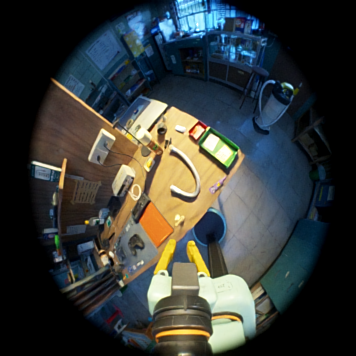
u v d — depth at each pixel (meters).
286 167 0.764
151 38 0.931
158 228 0.422
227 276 0.141
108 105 1.247
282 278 0.315
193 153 0.448
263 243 0.727
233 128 1.124
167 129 0.523
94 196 0.450
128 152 0.532
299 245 0.351
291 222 0.610
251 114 1.059
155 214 0.440
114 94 1.254
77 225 0.381
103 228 0.567
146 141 0.350
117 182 0.486
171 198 0.440
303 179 0.606
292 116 0.727
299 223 0.491
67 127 0.157
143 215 0.461
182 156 0.438
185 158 0.430
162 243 0.410
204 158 0.426
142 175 0.522
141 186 0.510
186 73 1.574
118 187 0.474
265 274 0.567
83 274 0.651
